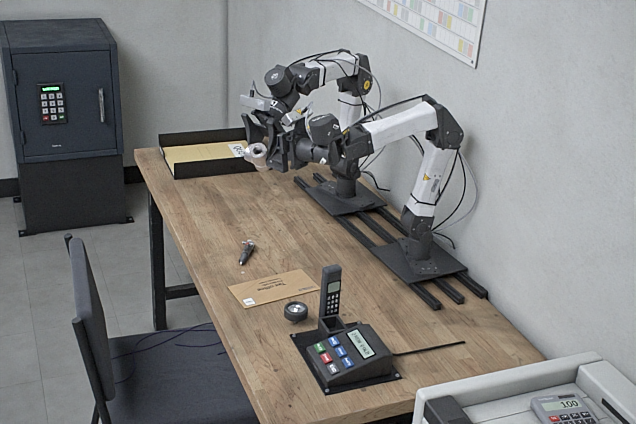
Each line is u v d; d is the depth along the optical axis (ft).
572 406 5.159
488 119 6.828
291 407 5.729
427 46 7.616
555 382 5.427
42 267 11.768
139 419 6.857
